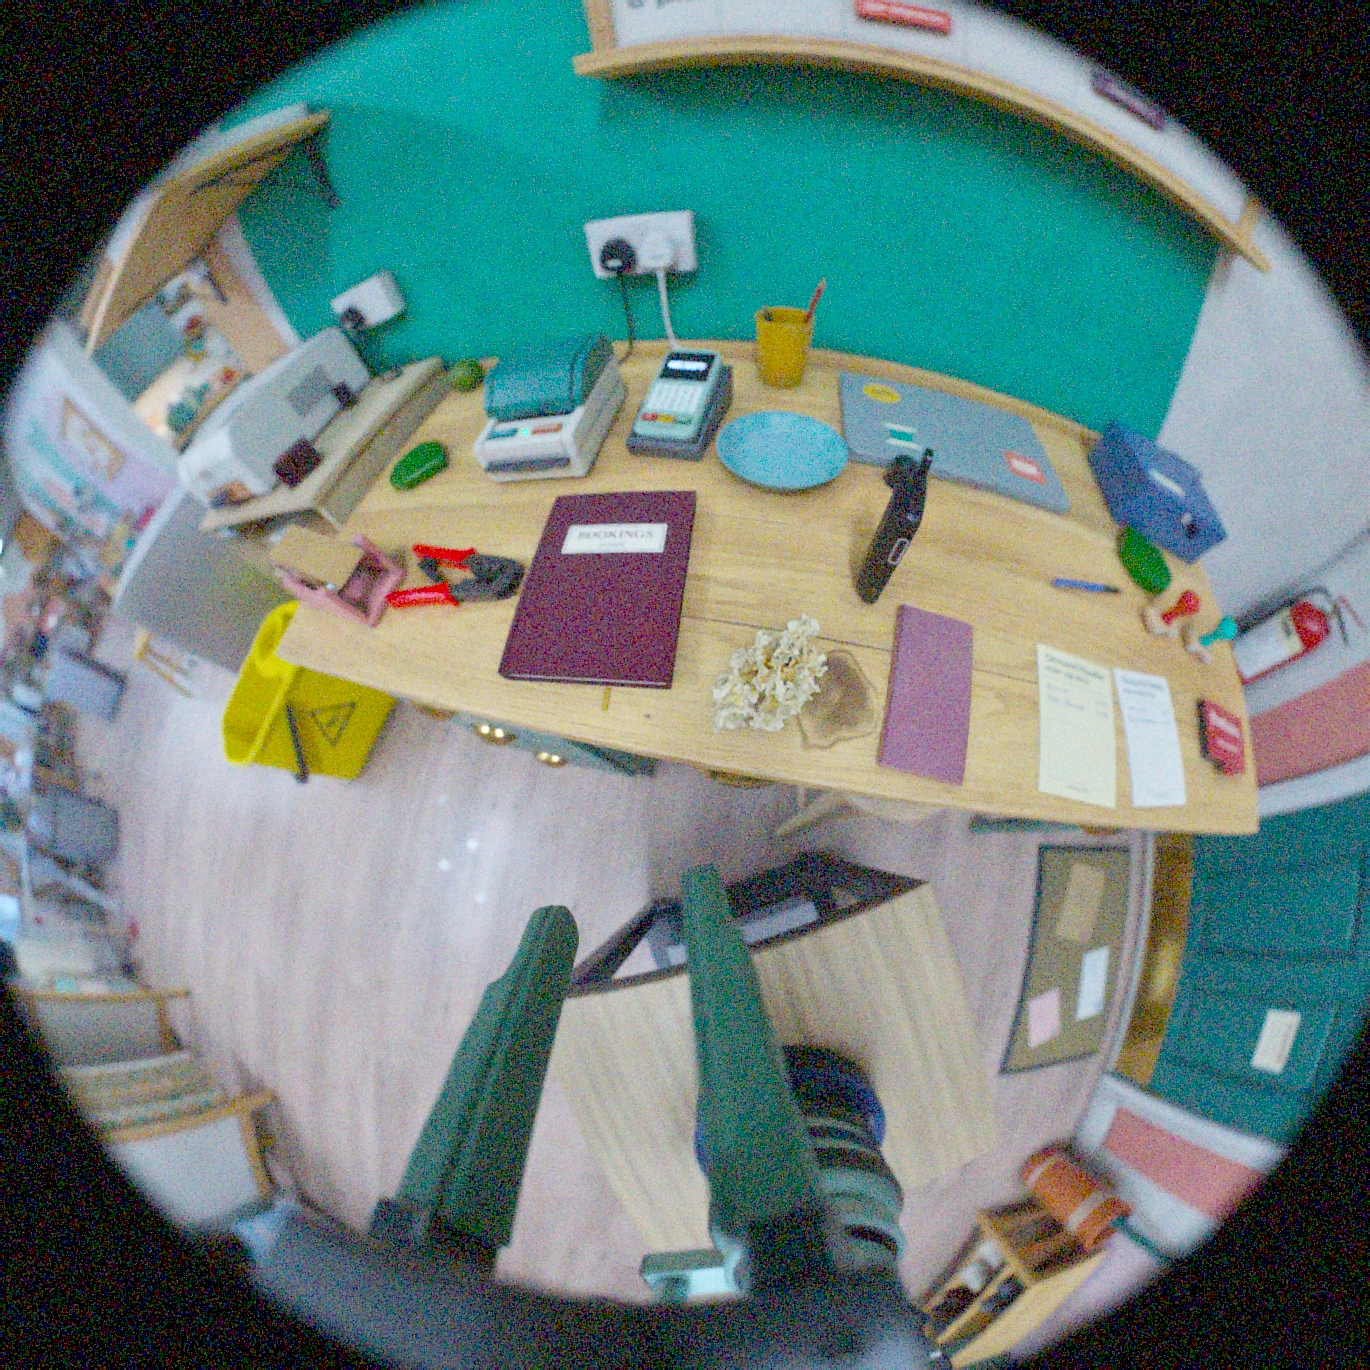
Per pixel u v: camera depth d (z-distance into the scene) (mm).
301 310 366
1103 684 292
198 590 677
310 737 863
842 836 949
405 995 838
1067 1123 516
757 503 387
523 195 273
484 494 430
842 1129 182
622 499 379
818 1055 269
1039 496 359
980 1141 213
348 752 1016
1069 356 327
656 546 353
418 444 467
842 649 325
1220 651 289
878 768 289
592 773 1049
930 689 297
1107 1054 586
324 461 440
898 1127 240
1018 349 360
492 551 392
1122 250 141
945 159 157
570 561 356
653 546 354
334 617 388
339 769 994
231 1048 660
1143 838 825
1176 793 244
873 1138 187
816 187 247
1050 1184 347
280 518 653
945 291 329
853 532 368
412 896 947
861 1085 234
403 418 521
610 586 342
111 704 1410
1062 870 836
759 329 396
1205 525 271
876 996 299
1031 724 289
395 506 447
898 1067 268
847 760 293
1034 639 316
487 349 537
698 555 368
